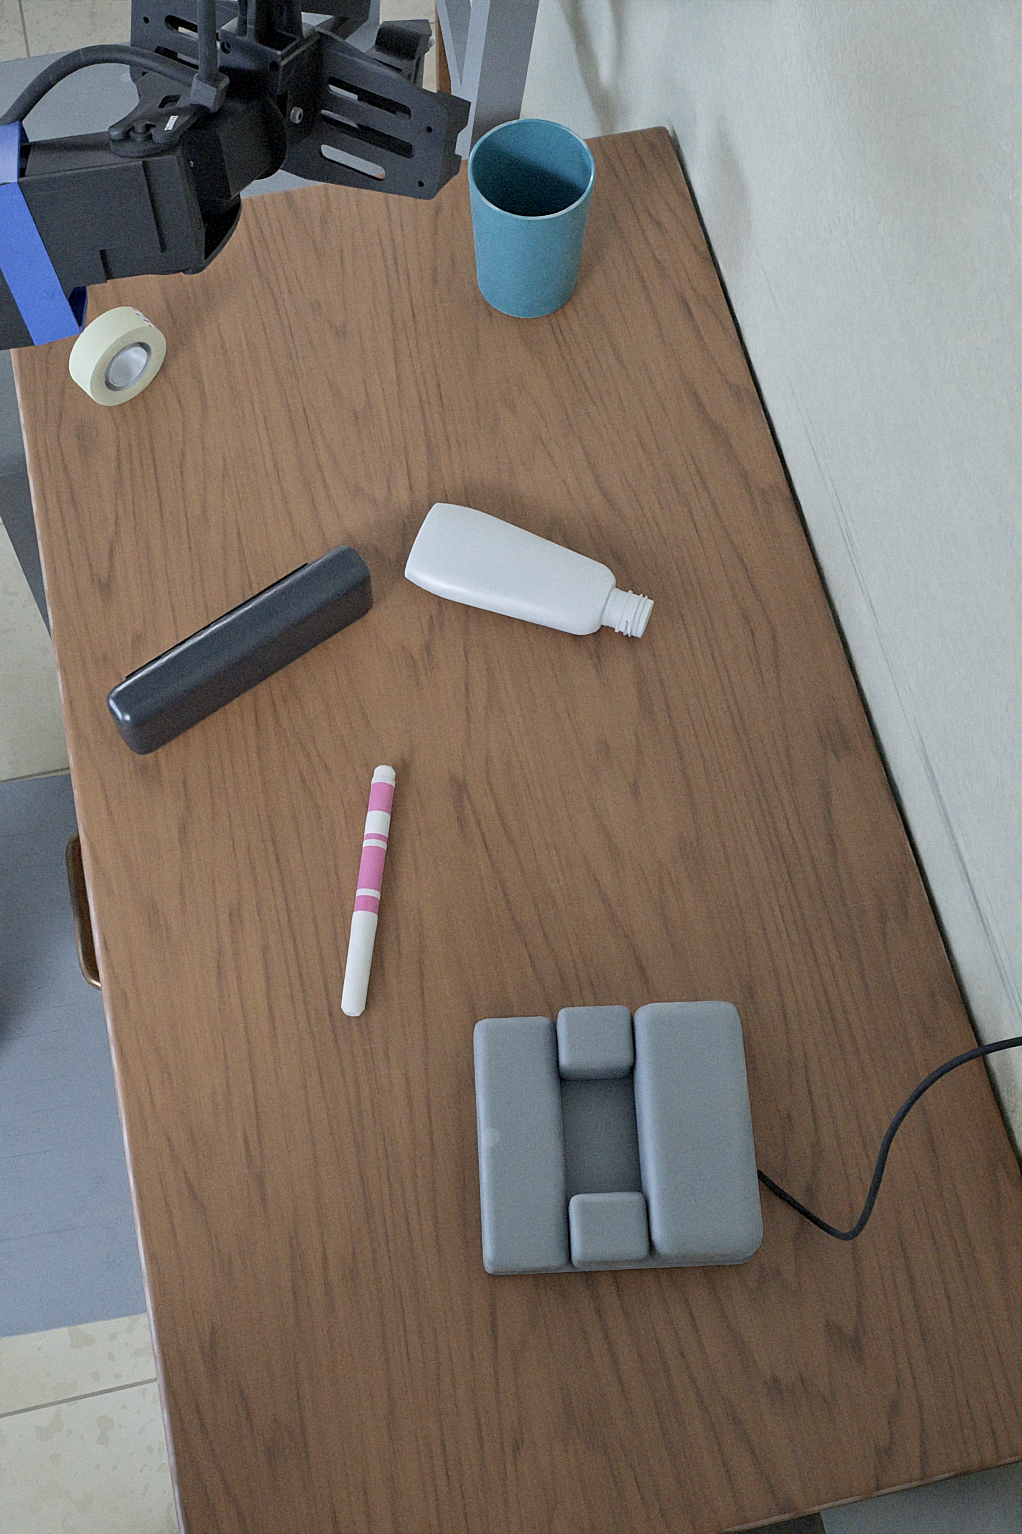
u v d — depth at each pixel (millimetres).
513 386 1038
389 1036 885
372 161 745
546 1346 827
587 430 1027
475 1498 801
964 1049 885
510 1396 818
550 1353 826
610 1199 811
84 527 998
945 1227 850
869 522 904
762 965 901
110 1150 1644
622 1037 841
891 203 791
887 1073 880
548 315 1059
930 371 785
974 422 749
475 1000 892
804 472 995
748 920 910
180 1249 843
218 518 1001
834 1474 806
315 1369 822
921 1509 1195
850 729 953
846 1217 852
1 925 1729
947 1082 878
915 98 743
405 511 1004
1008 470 725
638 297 1065
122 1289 1595
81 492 1007
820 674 966
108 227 660
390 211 1088
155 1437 1558
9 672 1850
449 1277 839
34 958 1716
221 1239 845
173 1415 814
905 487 844
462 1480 804
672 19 1075
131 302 1060
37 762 1810
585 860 922
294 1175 857
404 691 960
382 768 929
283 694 958
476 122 1227
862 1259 844
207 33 643
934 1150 865
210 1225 847
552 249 996
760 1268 842
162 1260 841
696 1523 798
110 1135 1649
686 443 1024
